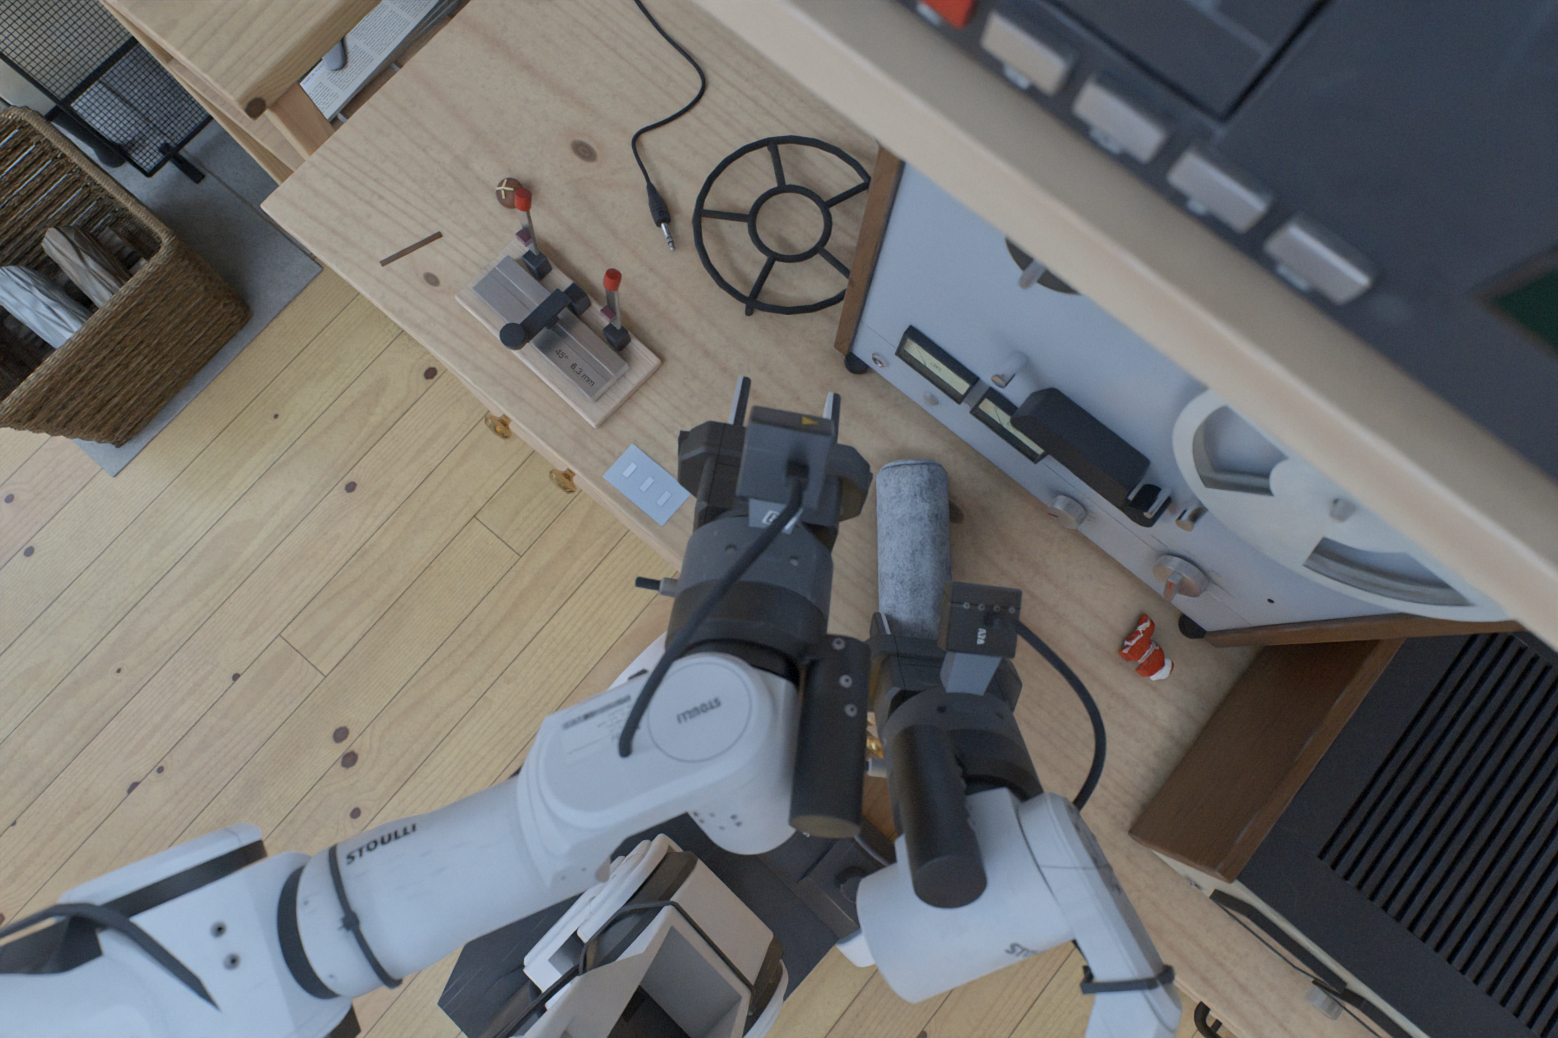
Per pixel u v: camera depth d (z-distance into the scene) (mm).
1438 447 204
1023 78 200
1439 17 133
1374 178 162
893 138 237
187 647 1431
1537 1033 511
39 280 1412
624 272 735
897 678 532
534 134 756
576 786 349
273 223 1556
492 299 704
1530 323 162
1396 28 139
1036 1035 1336
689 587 427
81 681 1421
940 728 467
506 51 770
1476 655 555
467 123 758
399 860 370
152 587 1448
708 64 769
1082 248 220
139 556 1456
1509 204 149
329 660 1429
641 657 1236
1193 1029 1339
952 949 387
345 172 749
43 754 1400
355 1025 397
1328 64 150
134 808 1387
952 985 399
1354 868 528
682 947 678
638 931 715
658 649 1247
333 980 363
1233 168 181
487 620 1441
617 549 1463
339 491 1477
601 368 696
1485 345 174
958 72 220
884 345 655
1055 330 479
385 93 762
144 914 330
